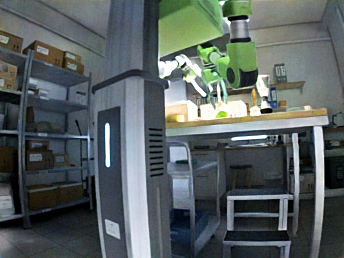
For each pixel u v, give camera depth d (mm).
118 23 437
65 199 2020
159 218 375
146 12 422
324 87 2714
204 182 2772
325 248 1015
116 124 378
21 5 1884
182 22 521
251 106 3197
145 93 380
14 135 1634
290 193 2349
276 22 2985
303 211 1811
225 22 3098
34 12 2081
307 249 1071
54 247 1232
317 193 744
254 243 946
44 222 1710
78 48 2856
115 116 381
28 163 1671
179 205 2565
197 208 2392
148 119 380
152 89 397
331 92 2660
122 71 407
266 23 3047
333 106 2636
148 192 360
